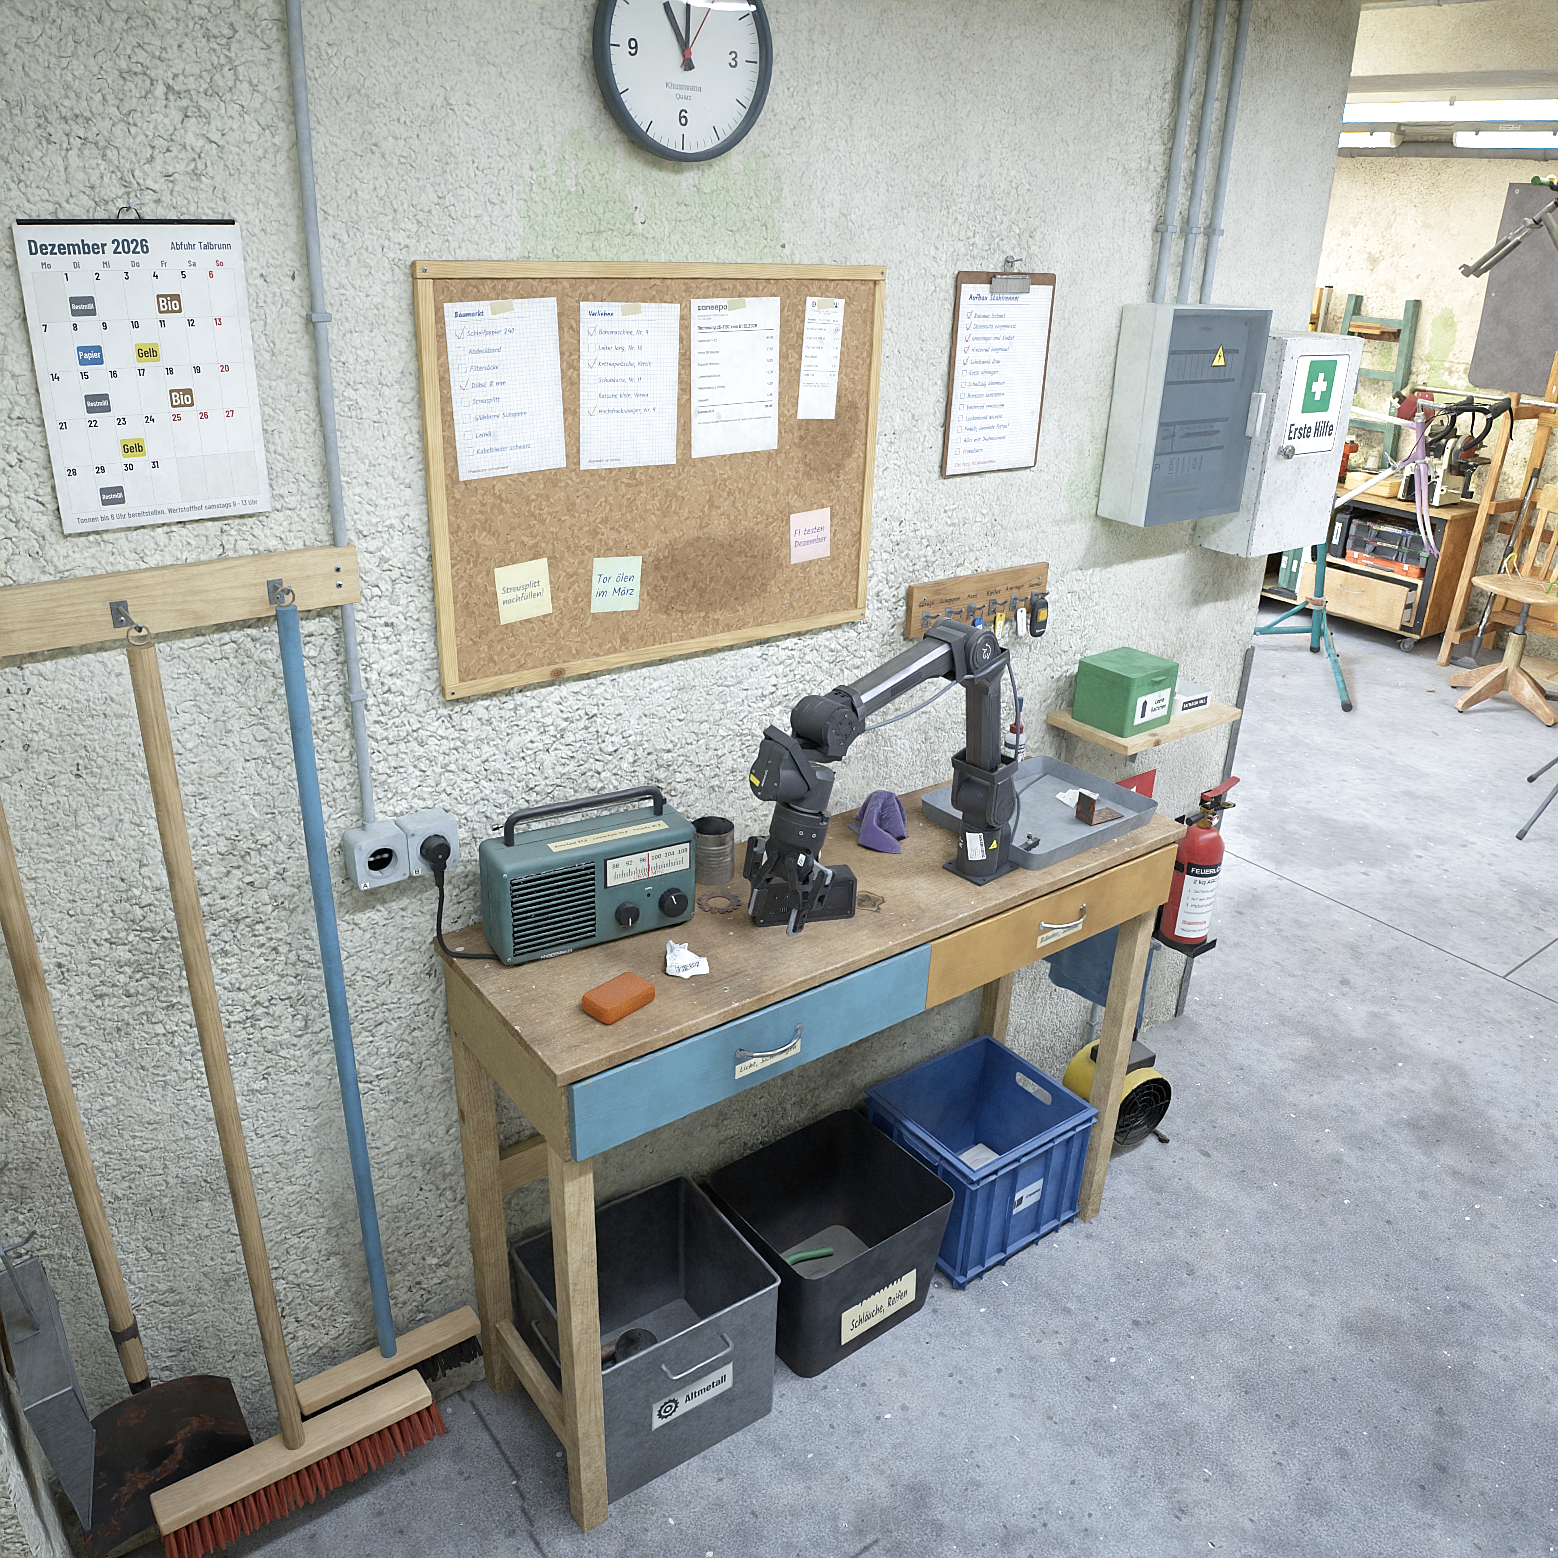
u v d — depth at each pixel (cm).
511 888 161.5
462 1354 196.8
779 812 162.9
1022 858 198.7
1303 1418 208.2
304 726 145.7
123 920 147.5
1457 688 570.3
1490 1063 303.5
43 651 132.2
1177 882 283.3
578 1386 172.8
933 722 223.3
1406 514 602.6
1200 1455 201.3
